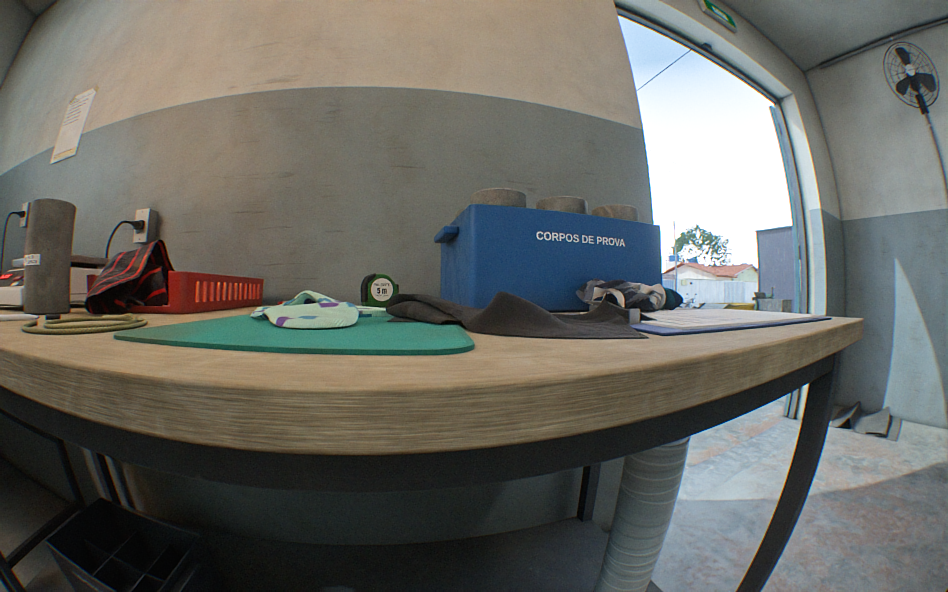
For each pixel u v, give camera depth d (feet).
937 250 2.052
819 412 0.903
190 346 0.521
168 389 0.318
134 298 1.209
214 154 2.325
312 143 2.540
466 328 1.012
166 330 0.644
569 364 0.498
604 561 1.627
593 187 3.124
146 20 1.886
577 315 1.109
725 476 3.868
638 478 1.494
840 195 4.893
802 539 1.895
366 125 2.640
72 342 0.381
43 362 0.241
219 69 2.269
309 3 2.440
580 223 1.782
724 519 2.894
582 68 3.116
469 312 1.072
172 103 2.160
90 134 1.854
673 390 0.484
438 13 2.753
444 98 2.787
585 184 3.103
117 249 2.078
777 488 3.080
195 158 2.278
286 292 2.521
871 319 4.165
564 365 0.492
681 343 0.640
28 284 0.628
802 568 1.487
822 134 4.925
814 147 4.663
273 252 2.490
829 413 0.883
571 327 0.853
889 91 2.360
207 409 0.332
